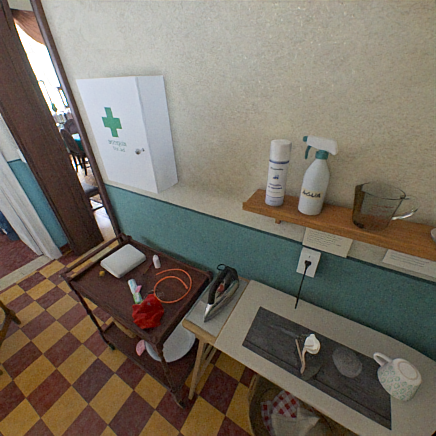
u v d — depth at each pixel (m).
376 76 0.527
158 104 0.845
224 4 0.615
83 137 1.266
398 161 0.585
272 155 0.657
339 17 0.510
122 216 1.548
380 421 0.613
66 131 4.198
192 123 0.866
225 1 0.610
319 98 0.608
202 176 0.976
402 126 0.547
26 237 2.396
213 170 0.928
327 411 0.640
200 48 0.708
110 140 0.962
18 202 2.070
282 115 0.680
